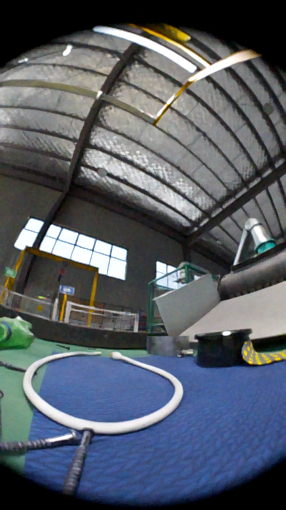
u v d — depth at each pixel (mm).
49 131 3808
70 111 3184
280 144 3066
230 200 7429
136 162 5978
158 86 2451
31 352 149
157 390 99
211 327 374
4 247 4132
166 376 132
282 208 6713
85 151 5228
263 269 467
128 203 8223
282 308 220
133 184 7206
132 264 7554
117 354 225
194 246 11557
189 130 4199
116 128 4317
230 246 11780
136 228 8858
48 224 5609
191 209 8578
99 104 2990
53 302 4724
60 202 5850
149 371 164
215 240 10829
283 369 70
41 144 4296
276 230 8874
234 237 10612
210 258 12739
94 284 3853
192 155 5358
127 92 2741
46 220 5199
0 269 3789
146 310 6912
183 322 461
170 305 464
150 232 9449
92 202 7615
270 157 3886
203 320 468
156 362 221
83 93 515
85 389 86
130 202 8371
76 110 3211
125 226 8403
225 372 125
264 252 481
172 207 8598
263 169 4848
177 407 66
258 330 216
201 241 11520
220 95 2252
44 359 120
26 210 5209
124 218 8636
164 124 4097
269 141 3267
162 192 7611
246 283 532
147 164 6068
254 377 84
